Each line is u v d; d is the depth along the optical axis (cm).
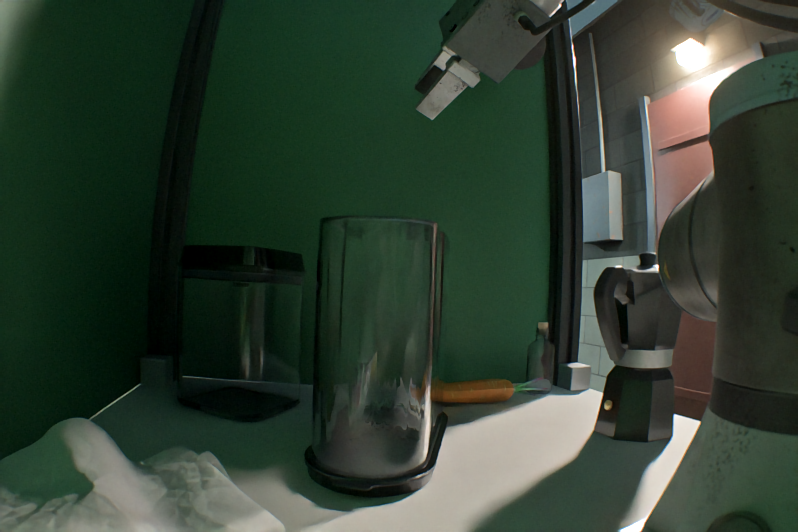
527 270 71.9
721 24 186.0
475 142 71.2
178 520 19.7
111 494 17.1
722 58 189.8
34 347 25.8
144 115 47.7
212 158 62.3
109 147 38.6
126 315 47.1
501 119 72.6
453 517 25.6
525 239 72.1
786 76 10.4
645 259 42.9
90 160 34.6
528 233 72.3
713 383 14.4
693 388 204.6
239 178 63.1
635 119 267.6
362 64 68.0
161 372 51.8
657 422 38.2
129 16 36.6
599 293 38.0
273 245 63.7
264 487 28.3
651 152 249.1
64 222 30.7
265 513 21.3
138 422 37.3
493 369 69.7
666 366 39.8
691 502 12.3
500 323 70.4
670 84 233.1
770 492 9.4
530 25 30.9
